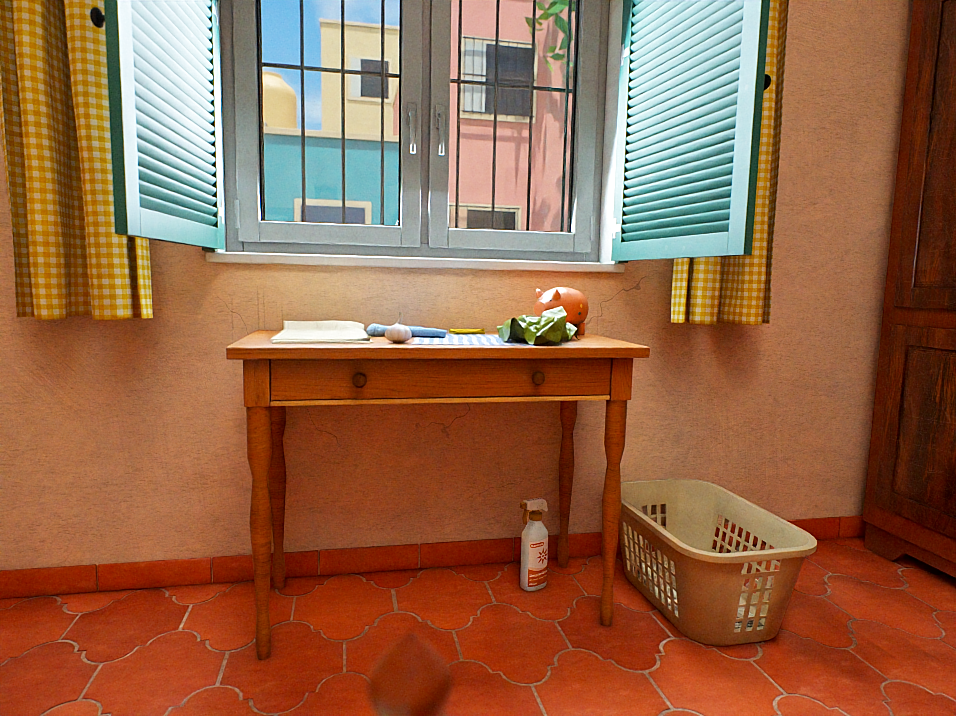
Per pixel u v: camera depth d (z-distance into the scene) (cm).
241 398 184.2
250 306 181.6
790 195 212.4
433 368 150.2
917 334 200.3
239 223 187.5
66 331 172.7
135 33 119.9
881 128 216.4
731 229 146.0
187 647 155.6
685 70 163.0
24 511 176.0
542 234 207.2
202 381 181.4
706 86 153.9
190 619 168.3
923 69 197.9
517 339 165.9
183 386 180.5
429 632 164.5
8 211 166.4
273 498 181.5
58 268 153.4
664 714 135.5
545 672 148.7
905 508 204.8
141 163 123.9
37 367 172.3
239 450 185.9
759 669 152.2
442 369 150.7
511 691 141.5
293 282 183.2
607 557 166.8
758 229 187.4
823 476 228.9
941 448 192.1
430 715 38.9
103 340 174.8
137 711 132.5
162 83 133.1
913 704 140.0
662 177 173.2
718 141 151.2
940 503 192.5
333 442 191.2
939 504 192.8
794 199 212.9
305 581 190.7
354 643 158.8
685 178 162.6
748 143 140.3
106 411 177.2
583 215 209.2
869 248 221.2
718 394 216.1
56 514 177.8
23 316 160.4
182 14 143.0
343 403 147.1
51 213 150.8
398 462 196.1
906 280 204.2
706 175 155.2
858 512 234.0
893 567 209.1
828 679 148.3
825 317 221.0
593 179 208.5
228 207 188.8
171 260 175.9
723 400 216.7
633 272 204.3
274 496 181.3
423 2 193.0
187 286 177.5
